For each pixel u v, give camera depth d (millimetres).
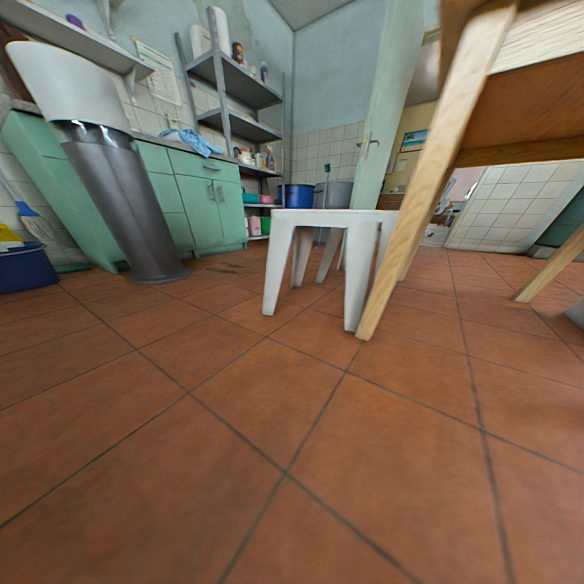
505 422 350
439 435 328
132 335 577
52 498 251
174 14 1193
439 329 628
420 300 835
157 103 1284
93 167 688
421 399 391
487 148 669
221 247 1660
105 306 746
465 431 335
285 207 2350
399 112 1678
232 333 593
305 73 1957
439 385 424
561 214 1604
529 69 232
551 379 443
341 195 2000
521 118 470
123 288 917
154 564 205
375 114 1283
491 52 227
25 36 805
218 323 644
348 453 302
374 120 1306
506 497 257
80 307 736
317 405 376
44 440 313
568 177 1456
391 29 1045
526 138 593
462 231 1943
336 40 1726
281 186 2244
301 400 386
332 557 211
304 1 1571
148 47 1157
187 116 1440
